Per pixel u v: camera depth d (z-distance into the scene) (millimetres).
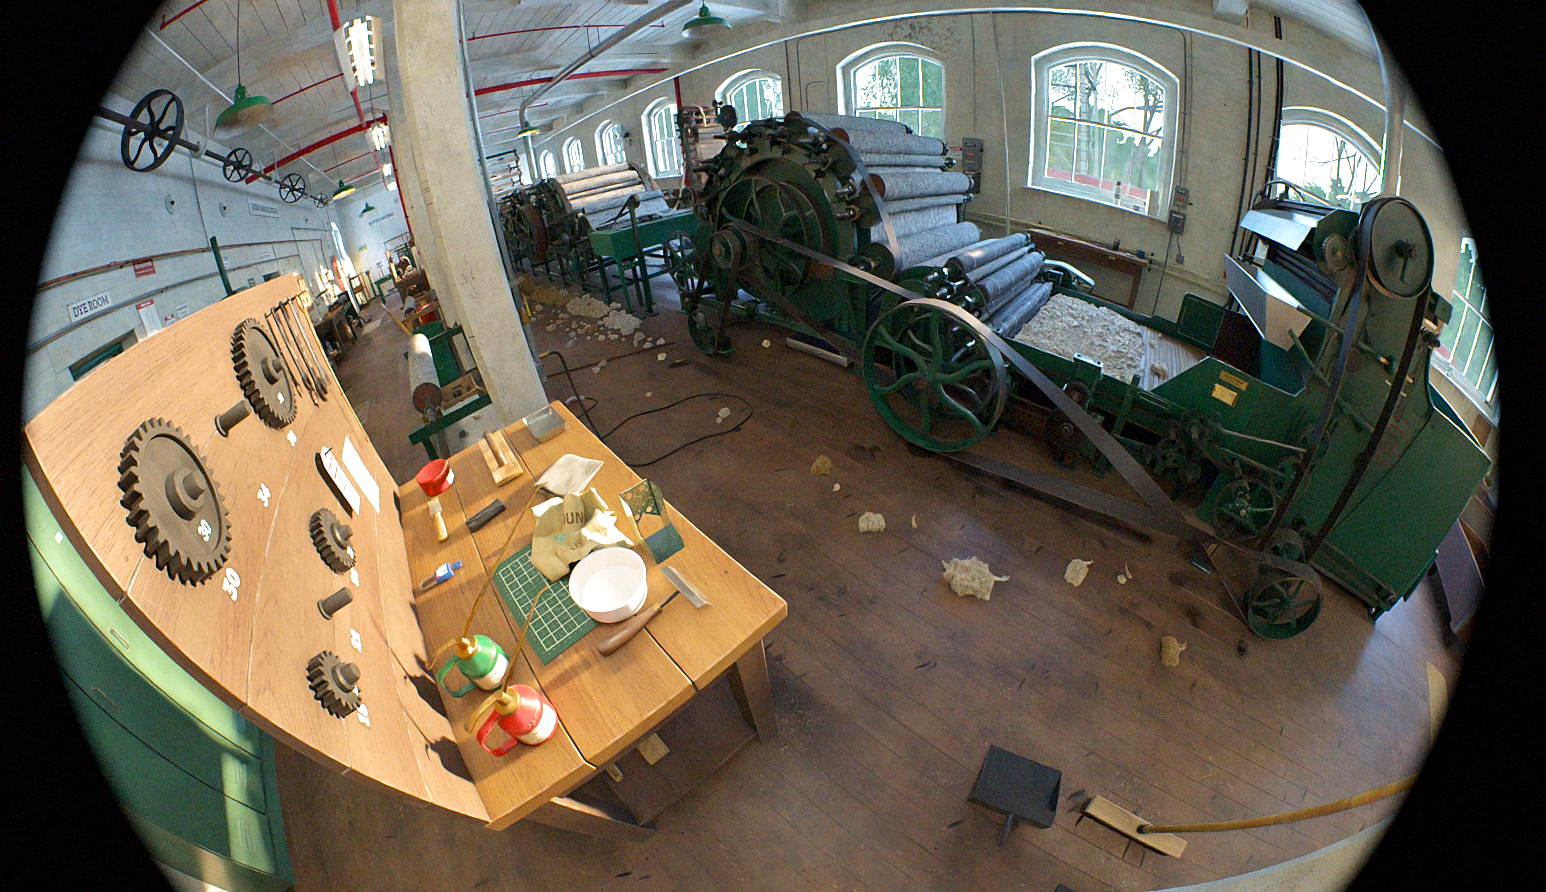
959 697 1278
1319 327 854
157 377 142
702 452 2551
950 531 1906
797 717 1306
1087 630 1364
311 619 325
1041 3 2326
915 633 1519
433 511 968
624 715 580
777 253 3141
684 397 3081
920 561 1794
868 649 1492
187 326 203
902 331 2217
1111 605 1421
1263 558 977
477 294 1476
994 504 2004
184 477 154
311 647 295
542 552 809
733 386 3147
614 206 5199
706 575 803
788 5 4371
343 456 702
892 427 2388
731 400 2992
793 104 5867
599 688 618
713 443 2612
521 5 2553
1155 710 1000
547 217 5989
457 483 1081
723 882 853
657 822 1015
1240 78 1482
